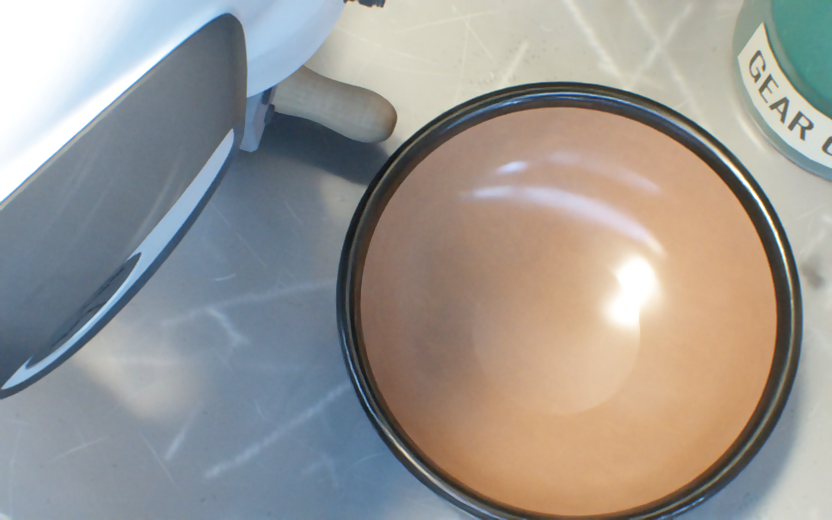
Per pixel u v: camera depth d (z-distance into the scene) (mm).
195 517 624
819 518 637
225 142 385
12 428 628
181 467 628
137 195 356
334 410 637
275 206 657
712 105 678
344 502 629
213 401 635
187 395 636
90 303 377
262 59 447
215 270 649
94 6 330
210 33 360
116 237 356
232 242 652
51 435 629
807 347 654
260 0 385
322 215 657
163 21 346
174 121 357
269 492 628
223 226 653
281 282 649
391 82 673
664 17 687
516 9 684
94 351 638
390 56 676
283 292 648
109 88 347
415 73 675
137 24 340
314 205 658
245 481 628
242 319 644
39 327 354
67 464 626
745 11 671
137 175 355
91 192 349
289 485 629
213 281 648
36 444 627
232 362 640
